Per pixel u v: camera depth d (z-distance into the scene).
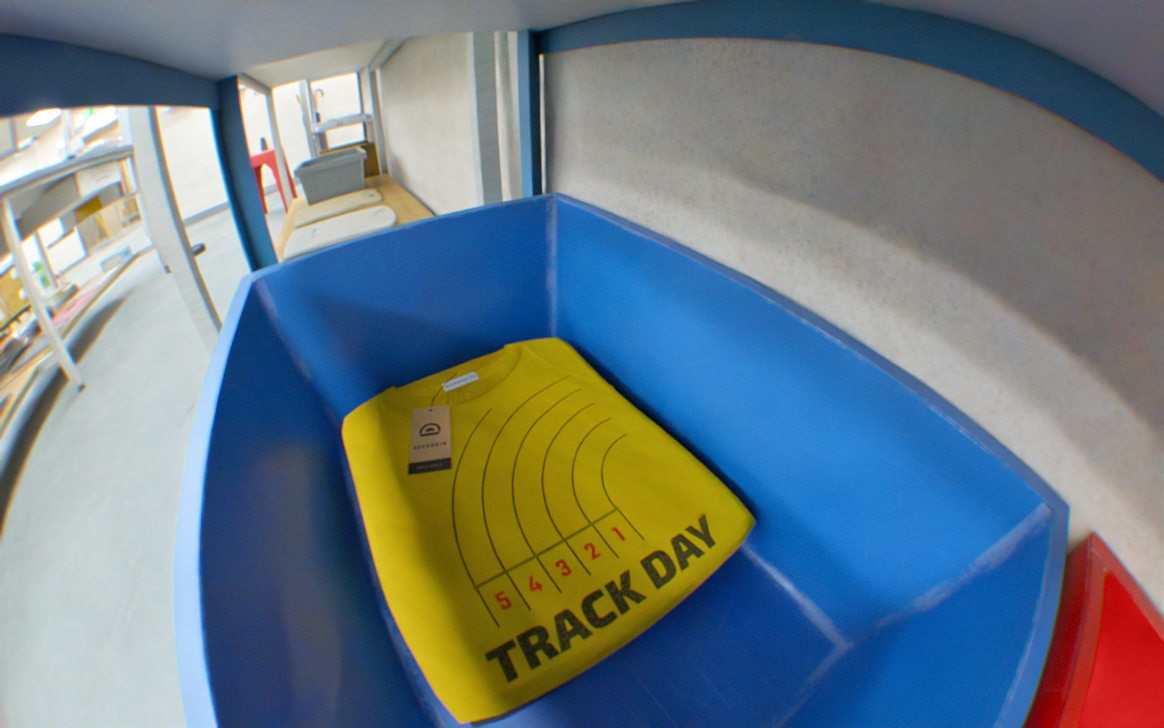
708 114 0.274
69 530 0.326
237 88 0.250
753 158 0.259
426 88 0.874
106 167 0.853
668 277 0.352
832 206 0.221
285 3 0.126
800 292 0.269
